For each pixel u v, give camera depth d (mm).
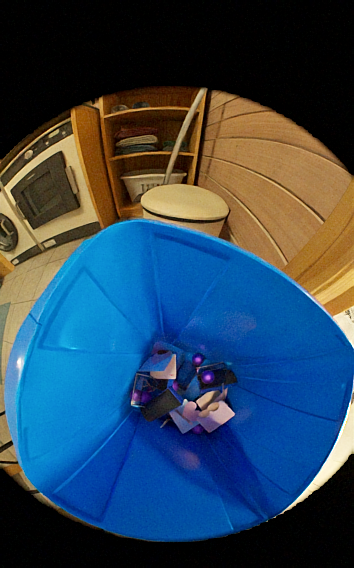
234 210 310
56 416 70
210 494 59
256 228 239
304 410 105
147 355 424
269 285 84
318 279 101
